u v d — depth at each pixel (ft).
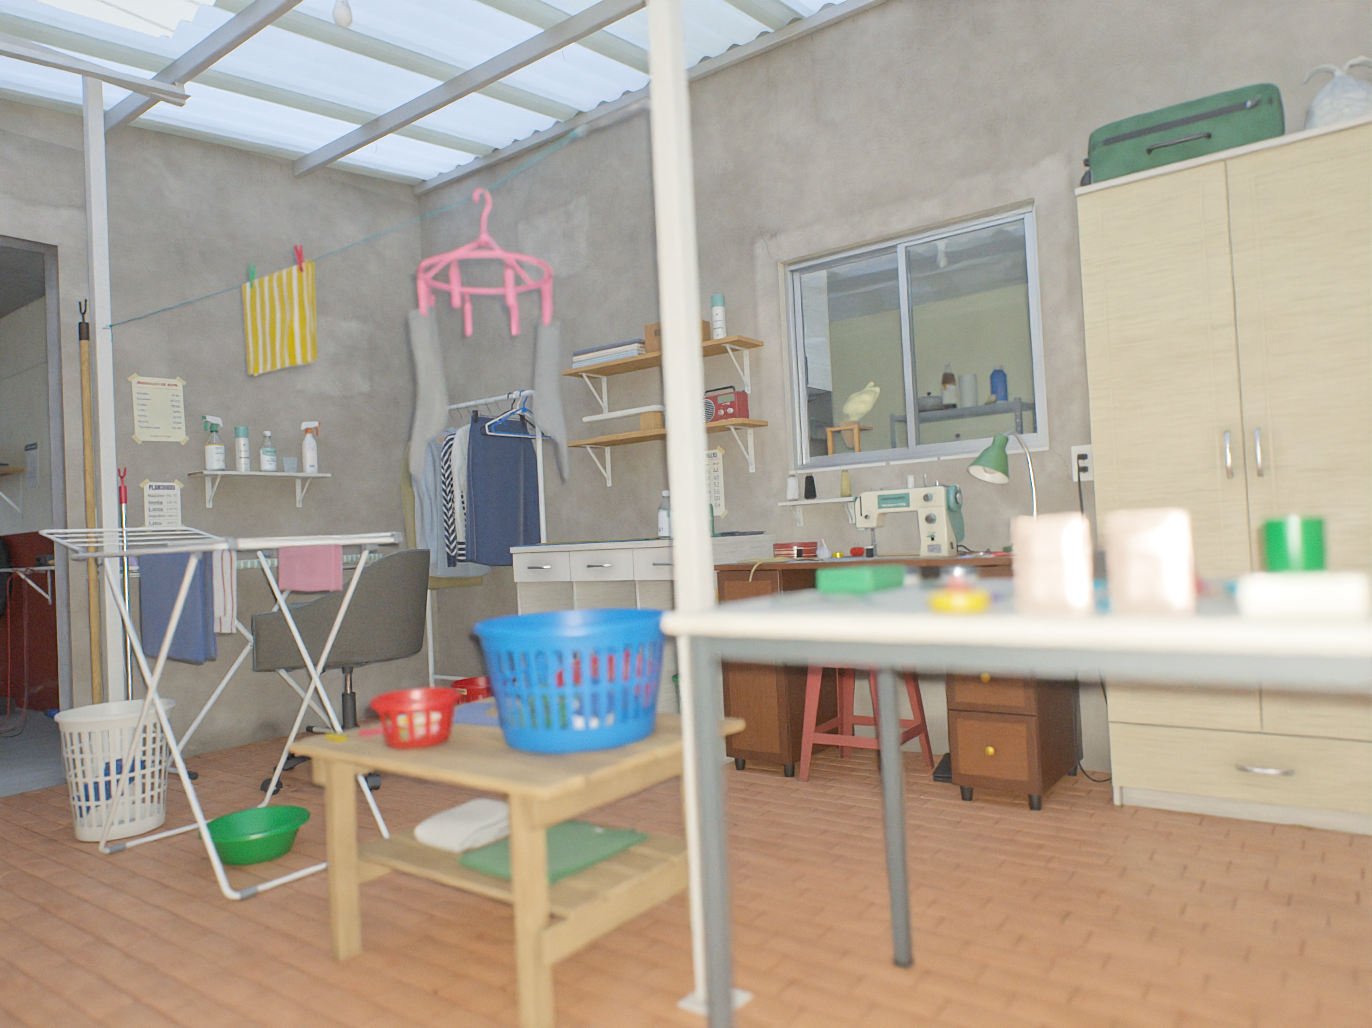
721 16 12.044
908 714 11.530
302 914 7.301
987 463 9.595
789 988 5.722
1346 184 7.706
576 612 7.005
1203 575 8.368
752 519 12.882
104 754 9.408
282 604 9.903
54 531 10.062
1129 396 8.721
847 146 11.943
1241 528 8.186
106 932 7.132
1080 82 10.232
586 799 5.542
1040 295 10.510
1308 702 7.904
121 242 13.007
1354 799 7.720
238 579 14.082
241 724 13.999
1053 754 9.239
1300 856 7.444
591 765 5.516
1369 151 7.611
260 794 11.037
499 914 7.103
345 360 15.785
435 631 16.989
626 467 14.254
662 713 7.023
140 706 10.388
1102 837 8.110
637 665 6.516
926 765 10.759
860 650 3.846
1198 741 8.407
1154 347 8.588
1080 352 10.258
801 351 12.671
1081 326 10.249
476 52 12.374
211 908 7.513
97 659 10.532
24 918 7.504
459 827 6.669
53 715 17.169
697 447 5.631
